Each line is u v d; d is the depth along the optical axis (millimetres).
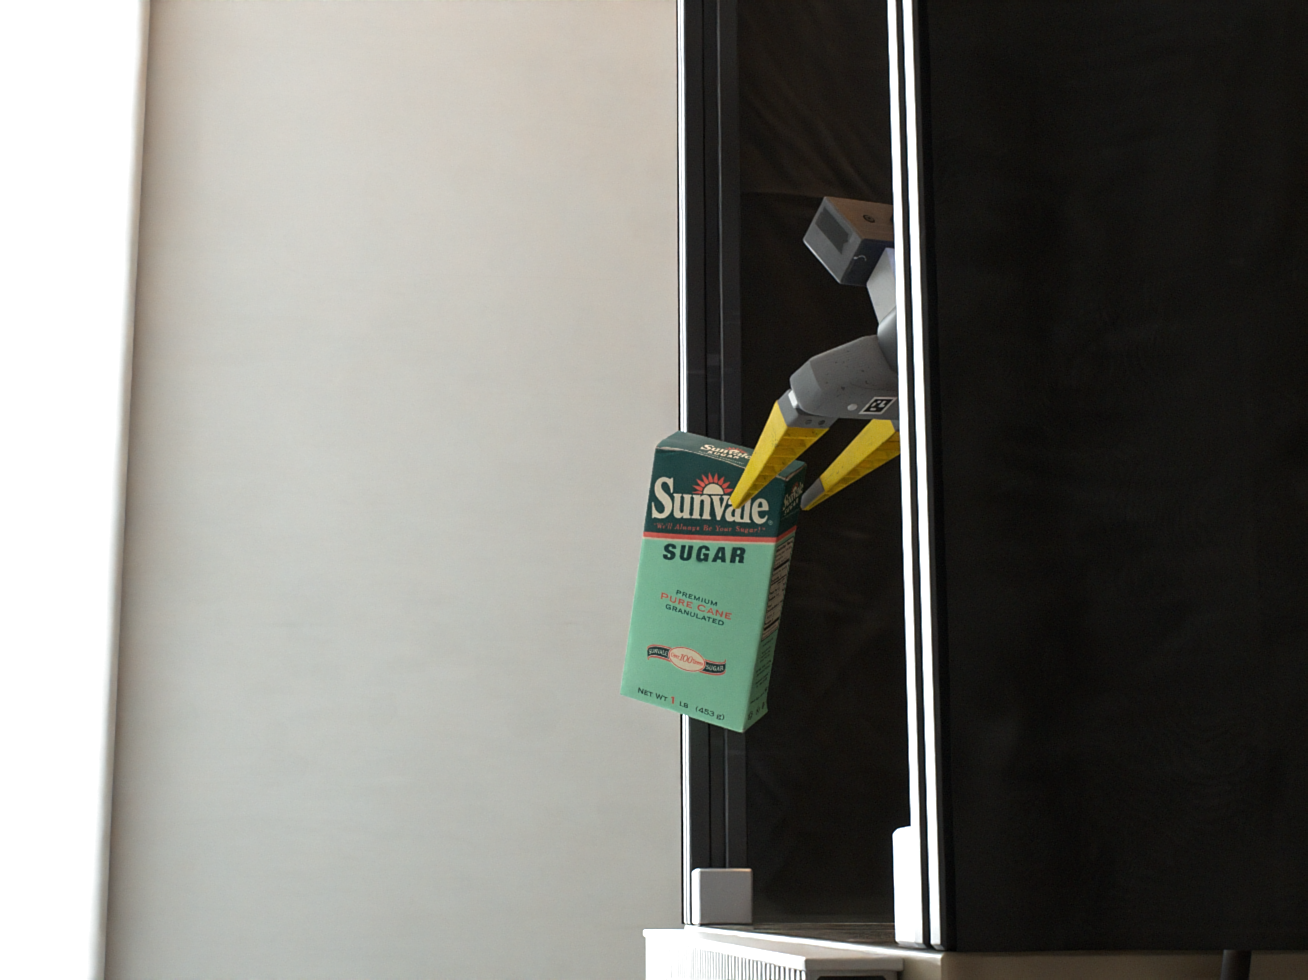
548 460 1817
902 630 1468
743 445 1480
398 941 1725
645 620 1324
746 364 1490
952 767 555
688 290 1445
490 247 1850
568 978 1731
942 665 582
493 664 1777
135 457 1784
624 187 1873
